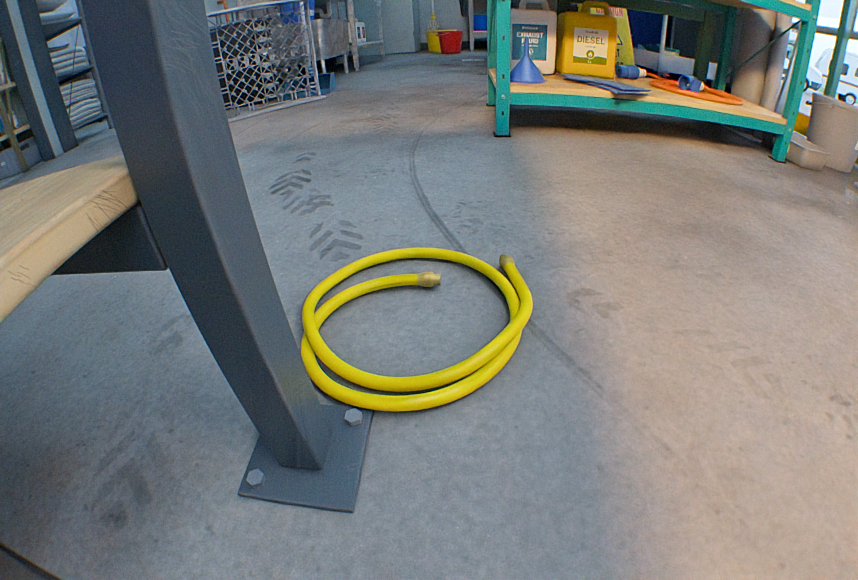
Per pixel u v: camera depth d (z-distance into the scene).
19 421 0.317
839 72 0.985
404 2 3.887
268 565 0.237
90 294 0.527
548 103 0.963
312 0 2.193
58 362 0.400
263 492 0.279
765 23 0.942
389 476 0.299
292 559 0.242
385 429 0.335
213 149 0.157
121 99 0.123
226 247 0.174
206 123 0.149
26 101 1.631
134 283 0.543
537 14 1.037
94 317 0.476
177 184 0.148
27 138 1.904
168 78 0.121
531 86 0.943
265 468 0.297
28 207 0.128
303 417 0.263
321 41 2.109
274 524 0.263
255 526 0.261
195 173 0.147
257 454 0.307
